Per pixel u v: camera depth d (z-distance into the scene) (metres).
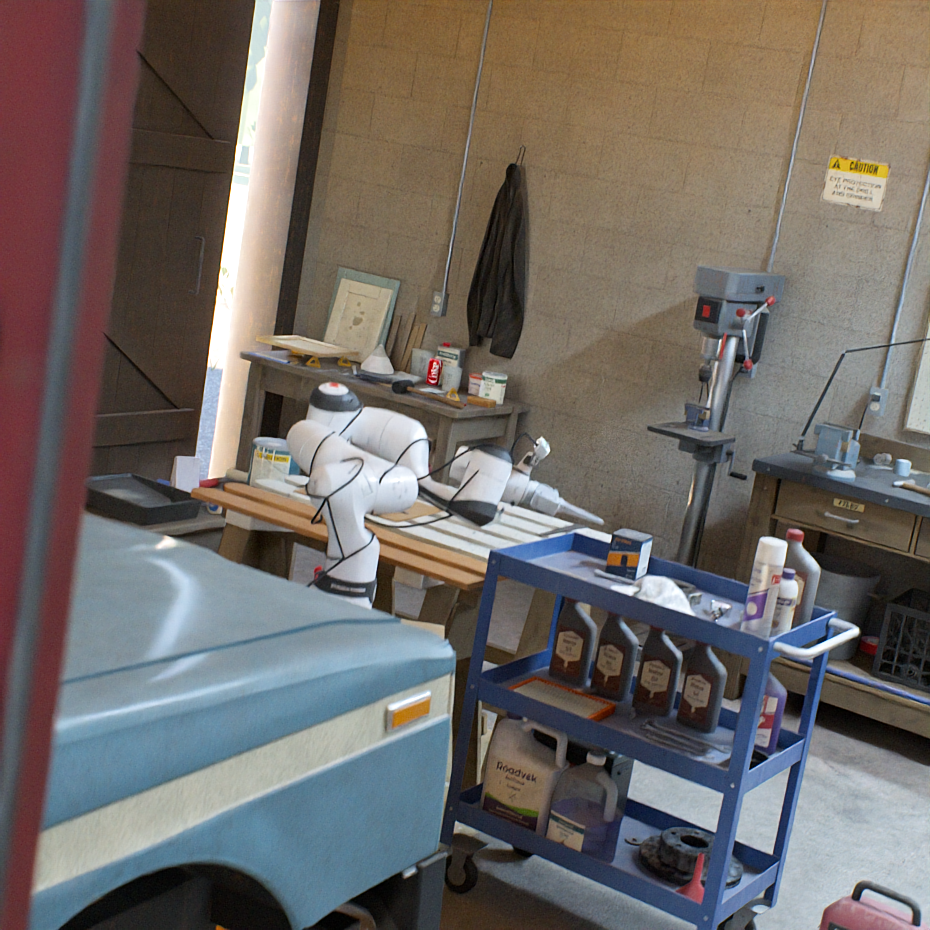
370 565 3.513
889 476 6.012
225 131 7.496
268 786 2.280
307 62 7.399
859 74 6.316
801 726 4.020
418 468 3.740
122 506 4.967
